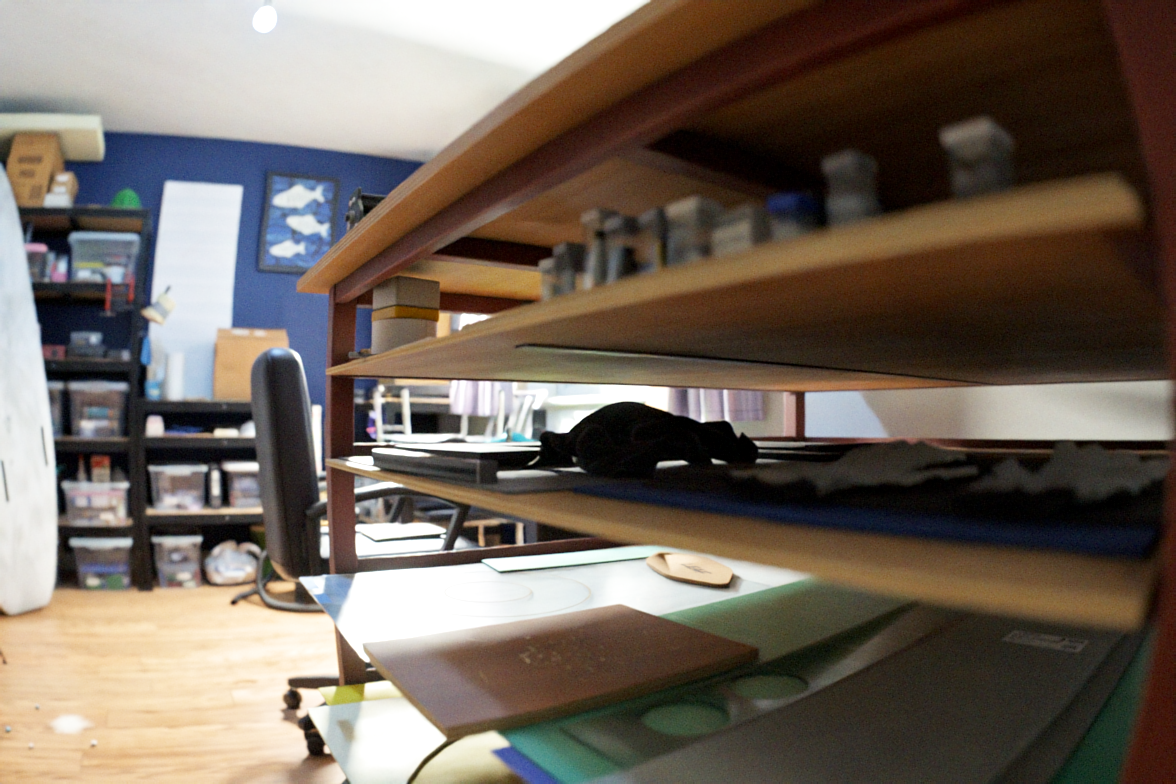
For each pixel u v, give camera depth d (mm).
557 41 2686
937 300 361
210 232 3296
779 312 429
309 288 1056
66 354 2566
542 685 562
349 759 741
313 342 3716
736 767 399
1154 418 1100
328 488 1042
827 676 579
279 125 3312
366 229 736
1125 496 309
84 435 2570
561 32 2609
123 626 2156
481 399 3071
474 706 510
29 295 2248
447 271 976
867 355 702
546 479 686
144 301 3037
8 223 2186
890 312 412
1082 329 434
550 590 970
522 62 2871
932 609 757
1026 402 1369
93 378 2960
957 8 239
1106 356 615
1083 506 327
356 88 2999
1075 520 294
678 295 376
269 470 1429
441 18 2440
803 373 999
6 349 2094
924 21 256
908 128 444
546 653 647
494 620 811
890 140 470
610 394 2932
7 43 1781
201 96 2801
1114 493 305
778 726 457
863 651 637
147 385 2906
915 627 696
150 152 3099
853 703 485
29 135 2300
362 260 883
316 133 3490
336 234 3786
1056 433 1304
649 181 601
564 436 808
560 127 479
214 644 2148
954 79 358
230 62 2533
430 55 2748
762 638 715
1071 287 294
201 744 1386
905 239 255
